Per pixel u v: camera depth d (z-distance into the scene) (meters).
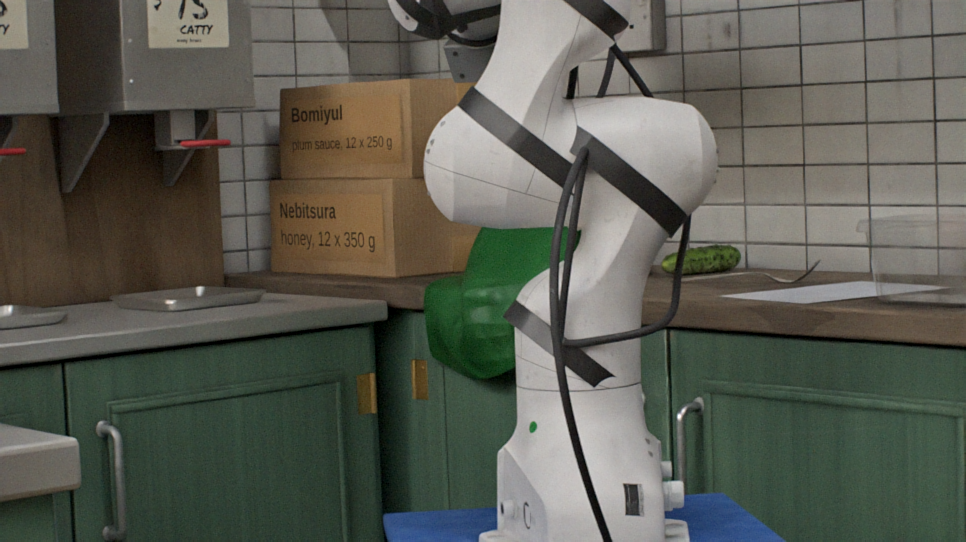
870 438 1.850
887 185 2.264
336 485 2.338
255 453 2.255
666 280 2.271
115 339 2.113
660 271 2.416
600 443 1.587
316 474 2.317
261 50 2.730
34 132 2.441
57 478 1.063
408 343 2.416
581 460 1.434
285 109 2.652
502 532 1.666
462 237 2.536
